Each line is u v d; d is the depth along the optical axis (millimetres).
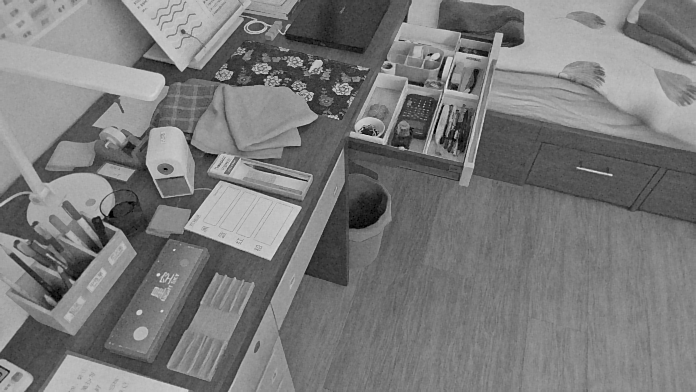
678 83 1513
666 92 1509
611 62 1589
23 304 724
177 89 1096
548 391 1449
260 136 1038
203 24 1227
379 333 1564
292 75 1207
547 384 1462
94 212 910
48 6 974
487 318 1598
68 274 789
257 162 999
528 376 1477
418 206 1897
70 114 1096
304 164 1016
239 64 1236
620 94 1543
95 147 991
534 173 1891
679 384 1463
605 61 1590
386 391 1447
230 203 942
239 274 848
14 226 912
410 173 2009
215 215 923
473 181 1981
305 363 1501
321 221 1094
